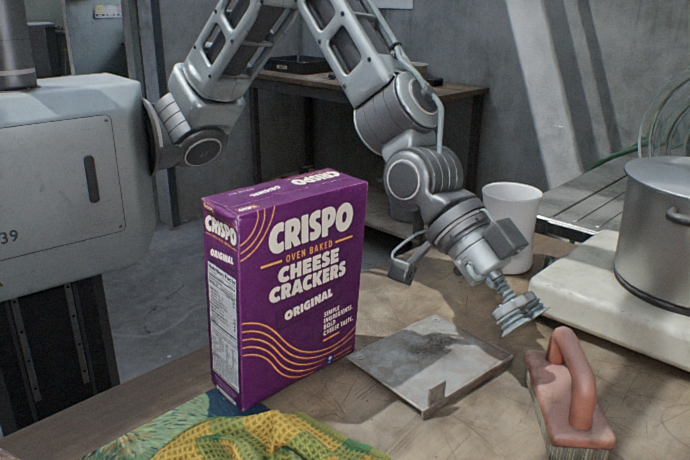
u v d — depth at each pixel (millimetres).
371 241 3211
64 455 514
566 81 2583
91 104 780
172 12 3028
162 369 639
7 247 748
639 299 668
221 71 802
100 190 808
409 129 615
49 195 765
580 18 2465
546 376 576
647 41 2301
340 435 539
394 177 616
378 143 641
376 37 655
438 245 605
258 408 577
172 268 2871
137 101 827
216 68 801
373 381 623
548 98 2665
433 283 839
